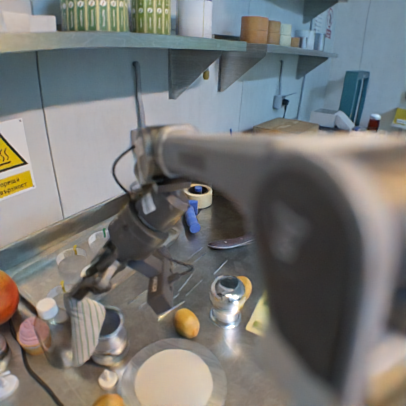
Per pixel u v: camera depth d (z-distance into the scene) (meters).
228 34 1.204
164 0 0.666
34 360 0.487
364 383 0.089
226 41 0.799
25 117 0.652
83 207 0.861
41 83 0.658
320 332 0.094
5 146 0.629
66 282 0.667
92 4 0.521
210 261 0.755
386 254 0.077
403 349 0.116
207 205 1.005
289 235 0.101
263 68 1.553
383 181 0.085
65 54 0.683
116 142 0.891
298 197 0.095
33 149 0.691
